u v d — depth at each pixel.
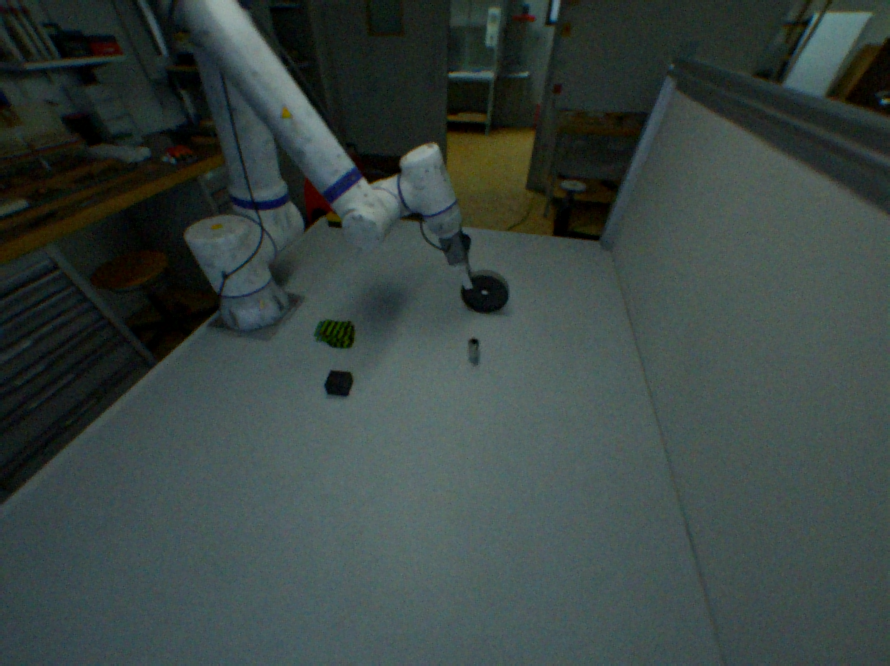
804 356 0.451
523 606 0.542
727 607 0.506
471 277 0.986
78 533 0.618
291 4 2.564
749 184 0.615
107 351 1.469
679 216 0.852
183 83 1.879
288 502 0.658
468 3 4.918
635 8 2.691
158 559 0.589
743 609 0.479
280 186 0.939
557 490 0.675
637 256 1.079
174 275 2.351
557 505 0.654
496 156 4.719
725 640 0.500
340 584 0.563
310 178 0.690
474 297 1.047
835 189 0.448
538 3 4.910
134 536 0.615
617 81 3.019
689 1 2.597
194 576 0.571
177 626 0.524
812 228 0.472
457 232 0.884
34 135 1.443
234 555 0.593
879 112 3.786
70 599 0.549
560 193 3.177
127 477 0.693
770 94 0.544
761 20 2.575
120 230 2.072
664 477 0.694
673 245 0.858
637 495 0.668
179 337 2.068
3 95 1.459
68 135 1.535
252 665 0.493
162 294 2.386
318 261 1.301
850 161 0.393
